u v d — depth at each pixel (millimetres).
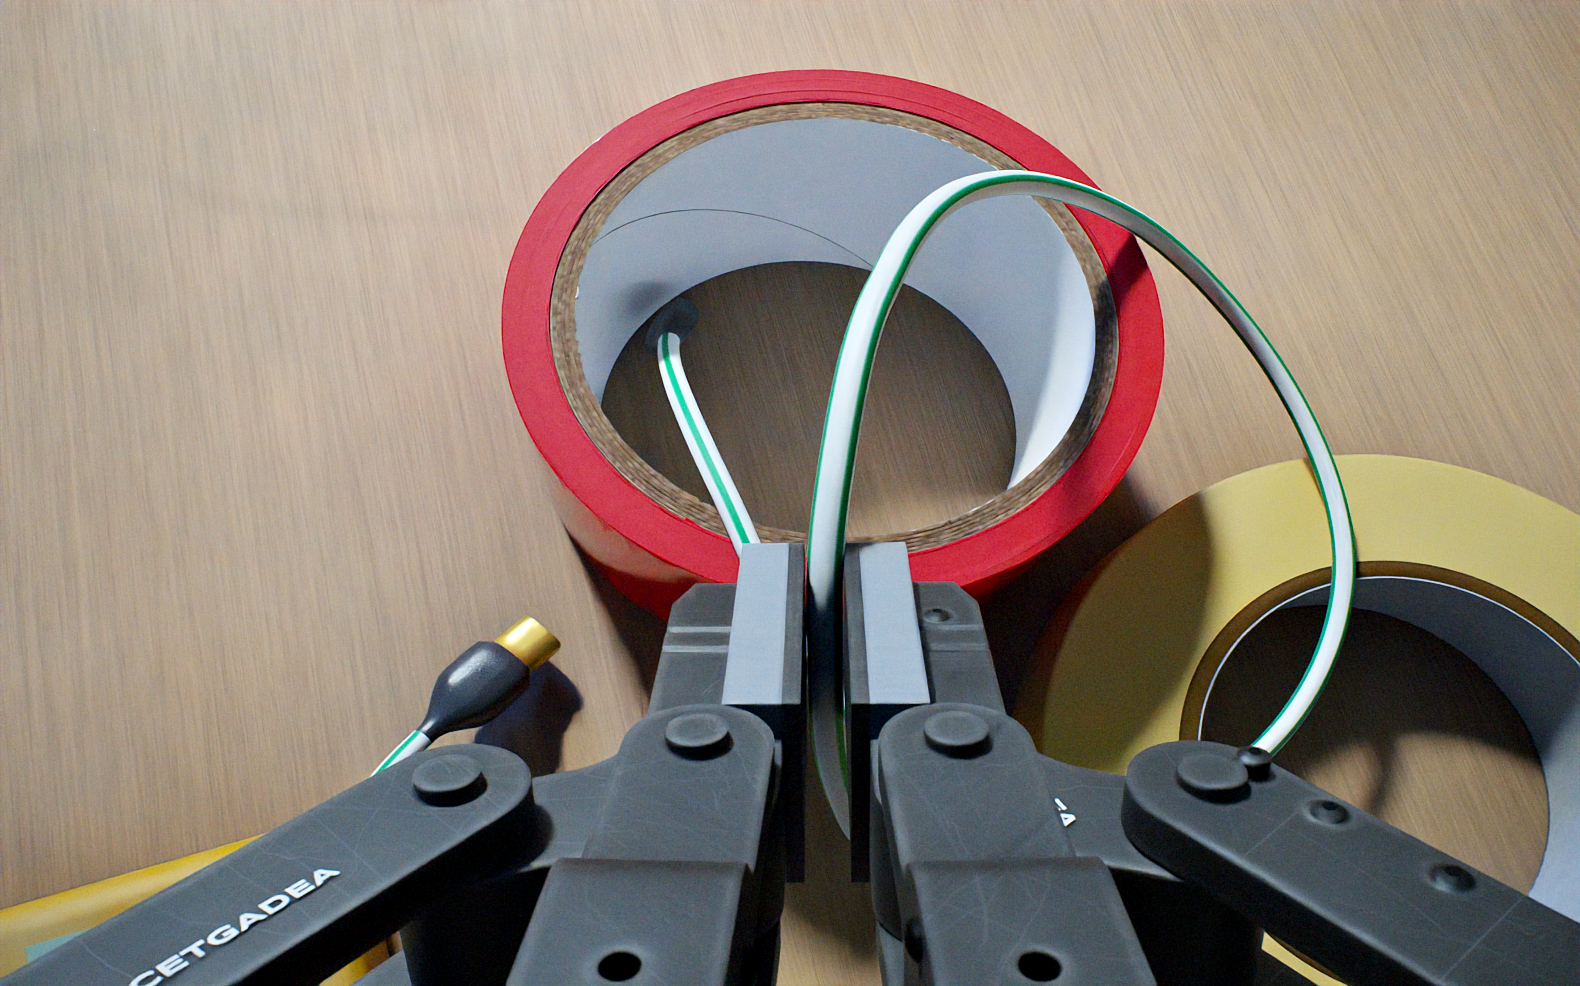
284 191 273
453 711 222
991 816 93
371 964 205
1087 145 291
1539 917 82
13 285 261
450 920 96
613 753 238
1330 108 299
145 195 270
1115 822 99
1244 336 232
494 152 279
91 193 269
